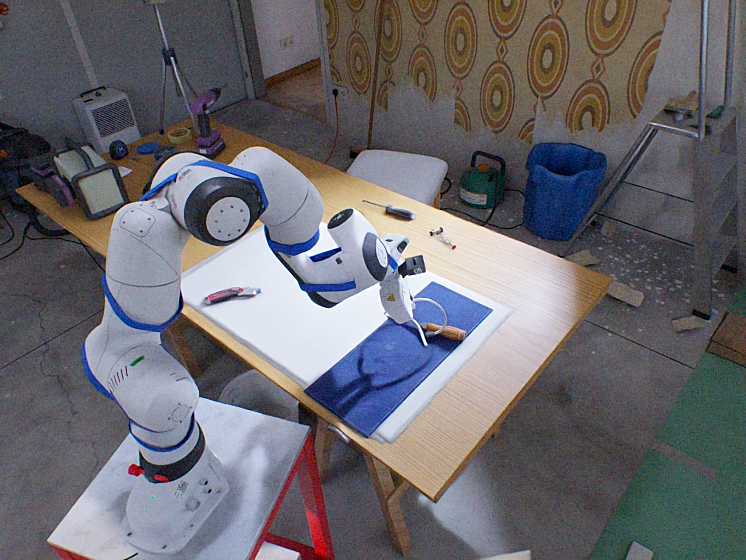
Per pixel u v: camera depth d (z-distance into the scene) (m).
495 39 3.005
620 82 2.690
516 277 1.602
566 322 1.452
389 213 1.898
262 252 1.762
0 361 2.517
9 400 2.338
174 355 2.486
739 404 2.126
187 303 1.591
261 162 0.883
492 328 1.448
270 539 1.671
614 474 1.934
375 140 4.014
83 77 3.729
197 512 1.097
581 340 2.423
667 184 2.787
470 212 3.244
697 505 1.834
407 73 3.516
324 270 1.149
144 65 4.006
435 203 2.408
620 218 3.048
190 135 2.430
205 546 1.054
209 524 1.087
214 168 0.843
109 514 1.115
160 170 0.880
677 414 2.106
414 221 1.852
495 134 3.308
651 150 2.755
